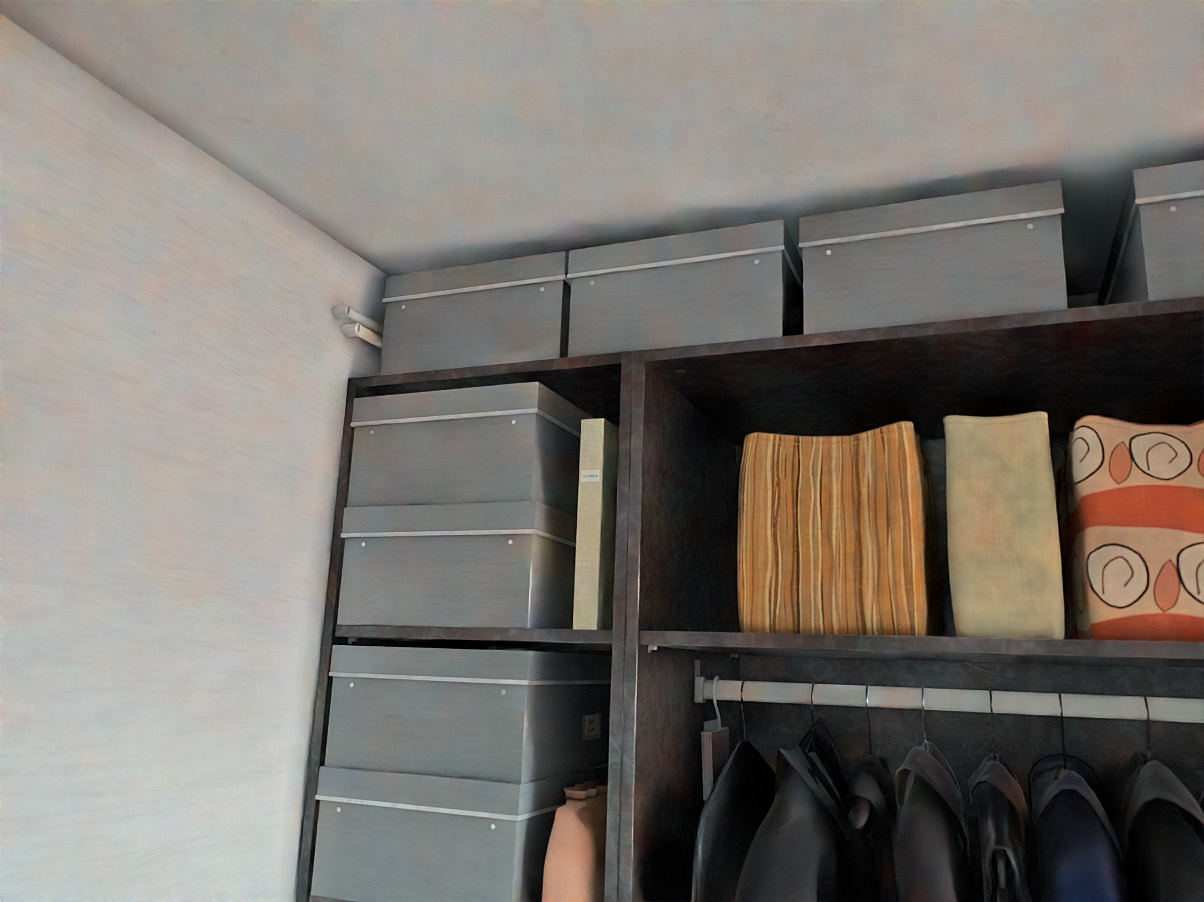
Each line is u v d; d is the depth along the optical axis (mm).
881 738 1641
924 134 1170
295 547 1399
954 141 1183
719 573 1658
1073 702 1283
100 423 1097
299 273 1440
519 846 1249
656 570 1337
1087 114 1117
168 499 1184
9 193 1007
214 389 1266
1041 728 1553
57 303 1054
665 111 1141
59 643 1034
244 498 1307
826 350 1267
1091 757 1518
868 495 1205
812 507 1228
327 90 1123
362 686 1384
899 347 1246
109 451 1107
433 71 1079
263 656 1325
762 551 1234
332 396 1499
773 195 1333
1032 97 1088
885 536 1181
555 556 1403
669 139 1201
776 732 1709
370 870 1311
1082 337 1186
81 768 1051
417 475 1431
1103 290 1468
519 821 1253
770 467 1266
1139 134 1153
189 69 1092
